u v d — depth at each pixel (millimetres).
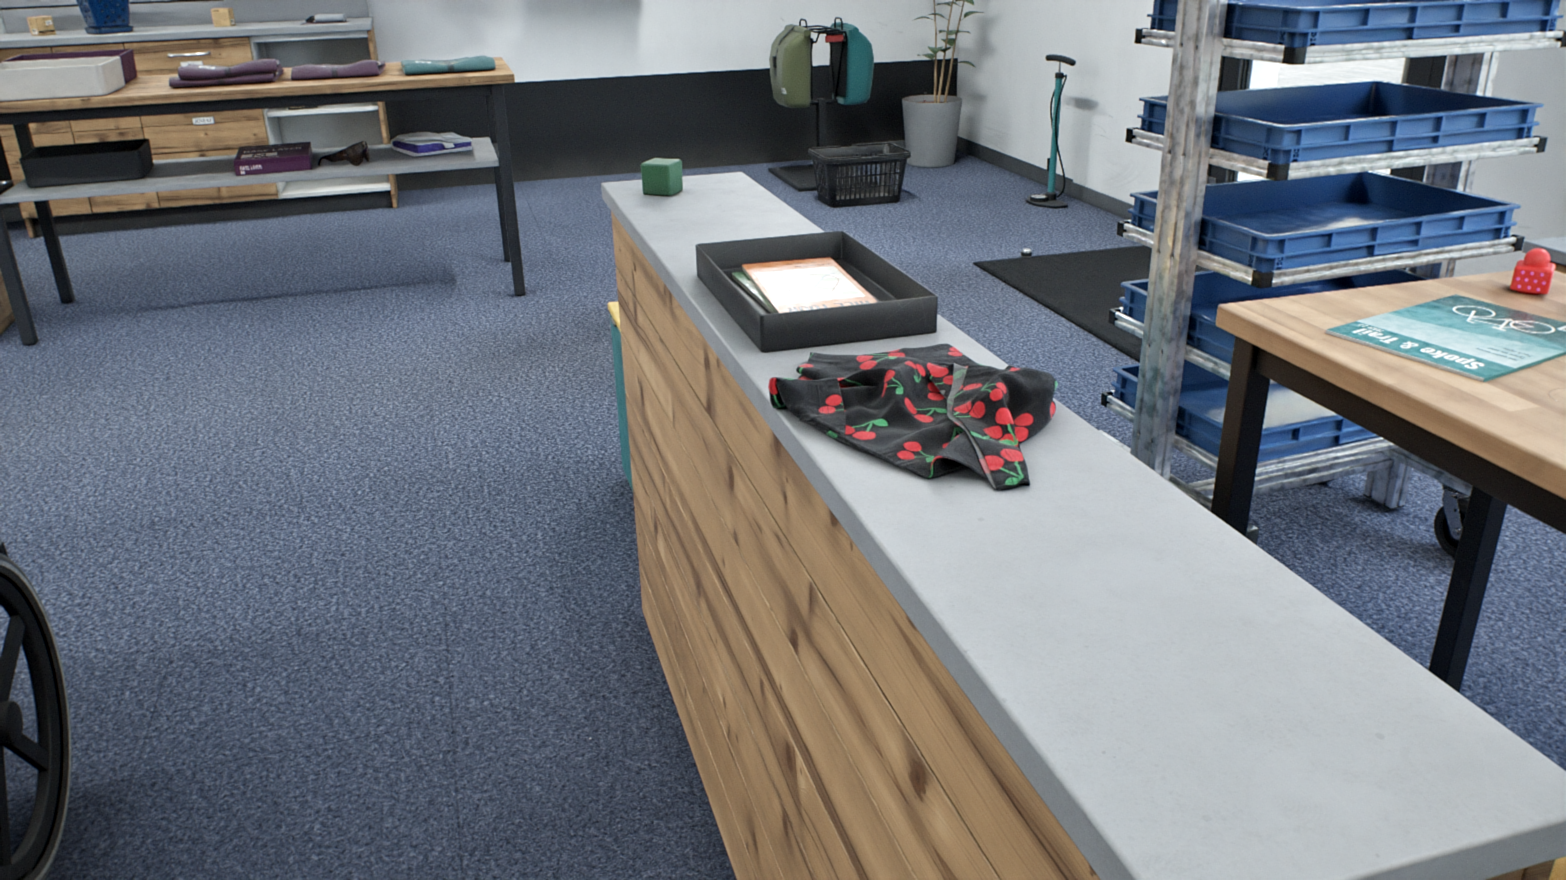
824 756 1088
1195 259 2167
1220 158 2076
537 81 6062
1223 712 637
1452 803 568
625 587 2405
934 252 4749
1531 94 3210
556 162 6244
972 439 937
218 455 3049
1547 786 578
